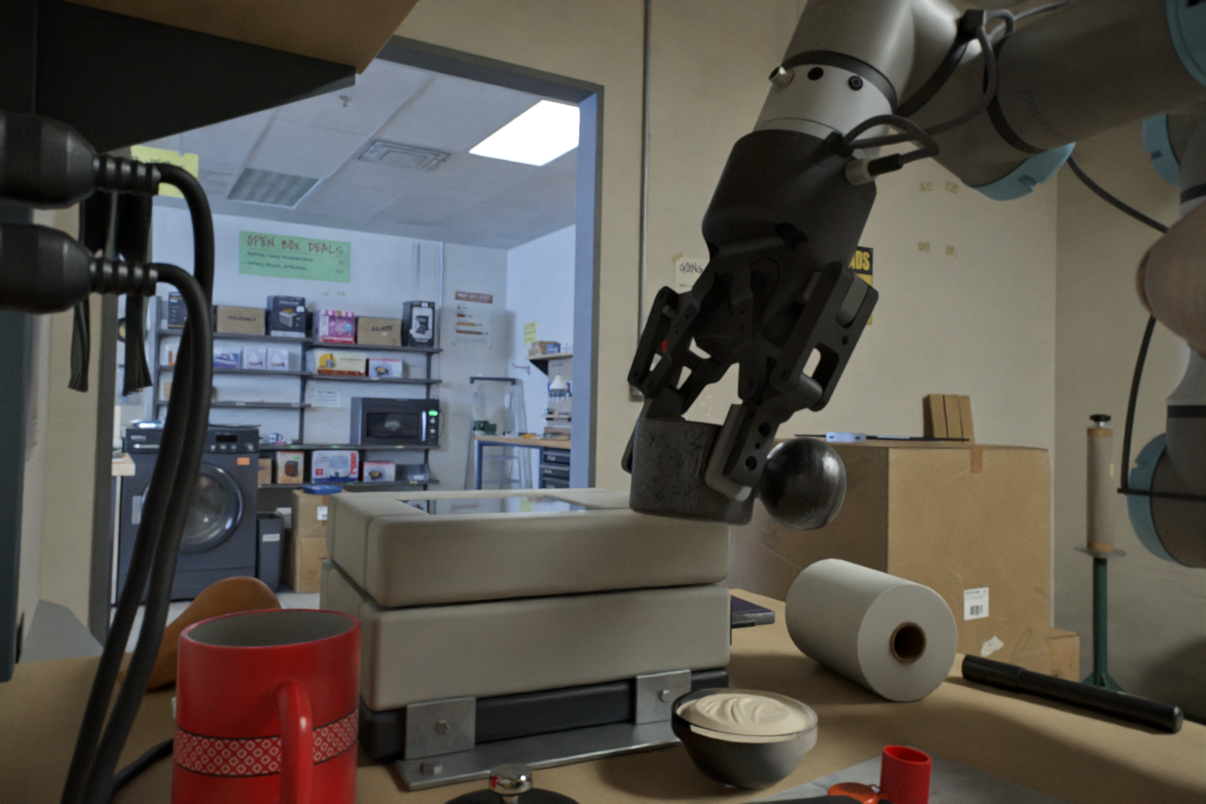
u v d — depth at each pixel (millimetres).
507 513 551
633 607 557
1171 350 3528
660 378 434
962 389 3638
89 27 674
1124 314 3691
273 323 7785
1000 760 523
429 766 472
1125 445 579
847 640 624
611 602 550
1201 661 3404
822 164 399
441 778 467
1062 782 494
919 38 434
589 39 2778
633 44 2859
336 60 760
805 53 429
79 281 283
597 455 2772
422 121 5302
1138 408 3629
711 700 500
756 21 3117
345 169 6397
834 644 641
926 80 444
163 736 533
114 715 272
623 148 2835
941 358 3577
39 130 275
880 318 3407
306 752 358
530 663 526
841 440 2469
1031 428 3858
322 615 454
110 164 291
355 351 8549
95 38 675
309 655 390
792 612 700
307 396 8319
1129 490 575
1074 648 2800
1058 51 403
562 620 535
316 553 5290
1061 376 3918
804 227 393
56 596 2053
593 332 2757
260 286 8126
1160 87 375
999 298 3762
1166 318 214
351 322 8129
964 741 552
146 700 597
